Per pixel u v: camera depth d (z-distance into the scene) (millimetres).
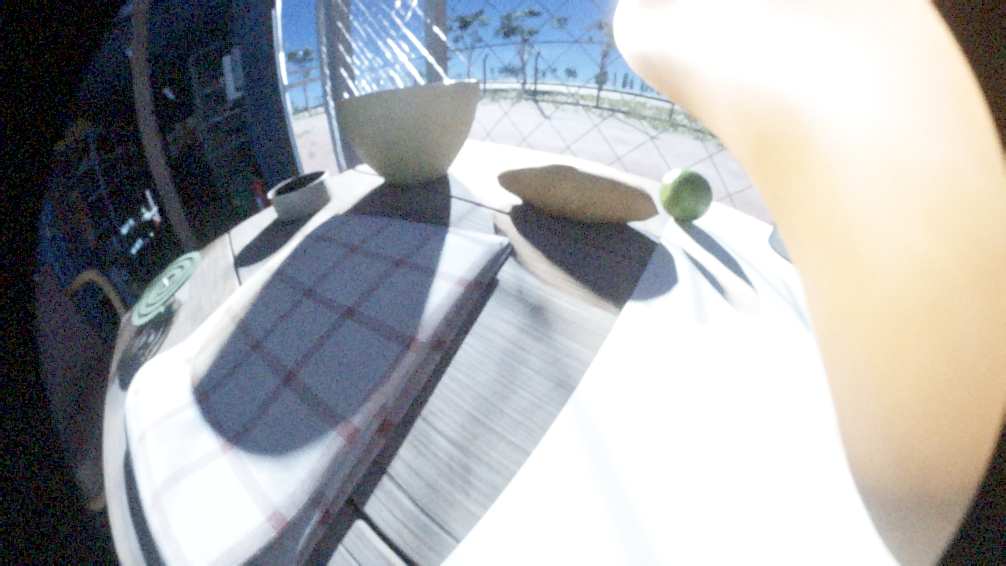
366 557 64
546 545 74
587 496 88
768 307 168
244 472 63
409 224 222
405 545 71
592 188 222
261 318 135
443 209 265
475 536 75
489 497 89
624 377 129
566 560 69
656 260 205
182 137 2531
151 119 234
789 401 109
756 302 172
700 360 135
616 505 84
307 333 128
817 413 100
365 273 167
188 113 2411
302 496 66
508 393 125
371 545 68
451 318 155
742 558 57
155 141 286
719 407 113
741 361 133
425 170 298
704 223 264
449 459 100
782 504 70
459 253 186
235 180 1615
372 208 271
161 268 1383
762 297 176
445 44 1118
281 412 91
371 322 135
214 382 93
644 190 226
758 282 190
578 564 68
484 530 77
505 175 259
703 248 224
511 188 258
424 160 282
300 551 53
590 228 243
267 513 54
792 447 89
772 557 53
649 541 72
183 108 2224
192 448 55
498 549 72
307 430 87
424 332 133
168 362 85
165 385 70
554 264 200
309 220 257
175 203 446
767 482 80
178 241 1808
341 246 190
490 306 167
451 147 292
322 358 115
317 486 71
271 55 597
